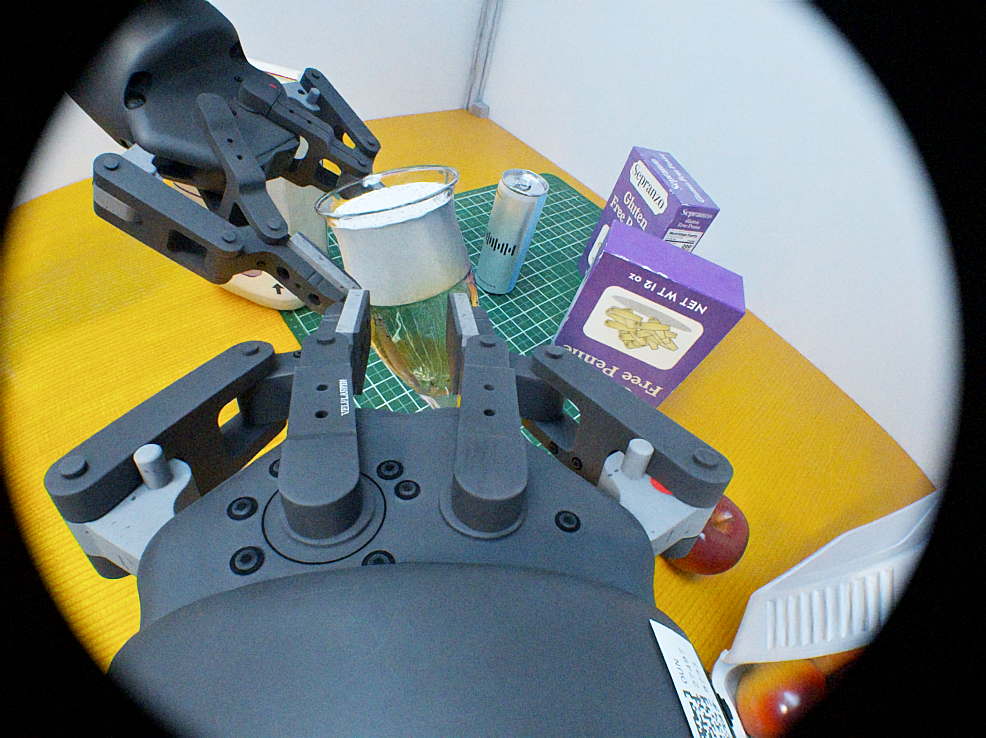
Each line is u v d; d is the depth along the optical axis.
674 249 0.367
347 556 0.060
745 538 0.341
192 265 0.155
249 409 0.107
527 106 0.866
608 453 0.099
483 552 0.063
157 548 0.057
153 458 0.071
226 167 0.155
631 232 0.369
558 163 0.868
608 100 0.726
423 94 0.878
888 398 0.558
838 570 0.249
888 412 0.564
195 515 0.063
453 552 0.063
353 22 0.681
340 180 0.212
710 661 0.339
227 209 0.167
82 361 0.395
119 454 0.070
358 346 0.124
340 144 0.202
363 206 0.180
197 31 0.146
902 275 0.491
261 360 0.102
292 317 0.483
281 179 0.355
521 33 0.797
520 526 0.068
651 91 0.662
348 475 0.063
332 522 0.060
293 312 0.488
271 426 0.111
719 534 0.342
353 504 0.063
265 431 0.109
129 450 0.071
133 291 0.463
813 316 0.609
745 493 0.458
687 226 0.457
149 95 0.147
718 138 0.615
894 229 0.479
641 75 0.662
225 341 0.448
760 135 0.567
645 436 0.090
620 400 0.101
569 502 0.073
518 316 0.559
